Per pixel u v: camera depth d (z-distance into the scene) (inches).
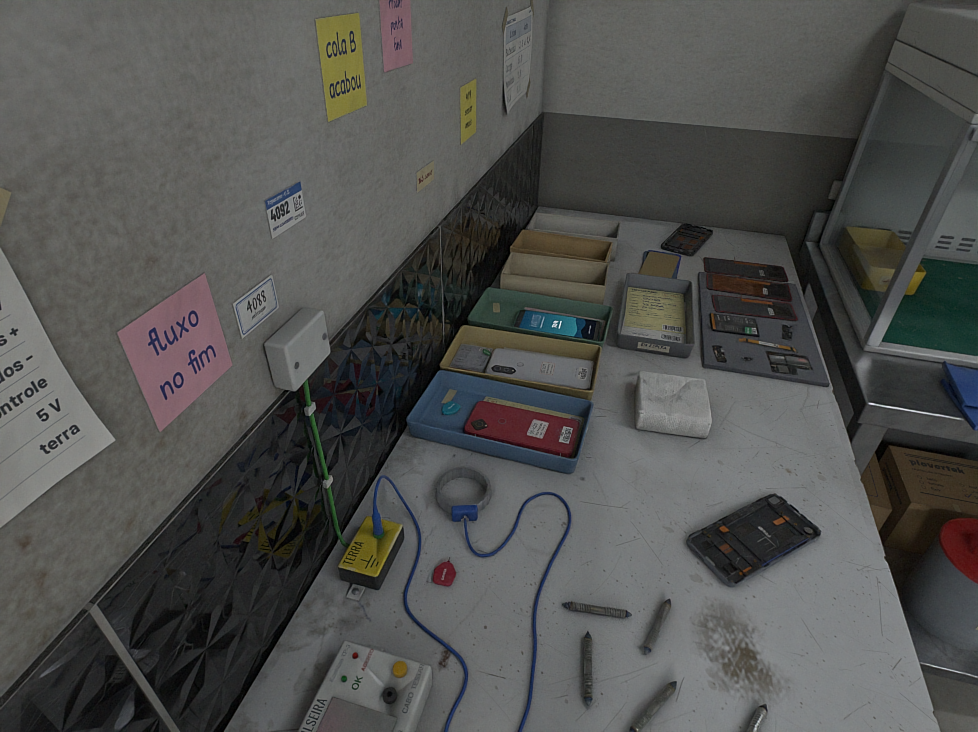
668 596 23.78
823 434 31.94
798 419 32.92
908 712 20.31
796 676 21.25
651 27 47.86
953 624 47.48
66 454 12.08
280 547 21.20
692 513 27.30
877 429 36.15
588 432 31.70
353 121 21.34
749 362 36.82
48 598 12.49
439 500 27.10
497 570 24.62
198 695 17.88
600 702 20.39
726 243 52.40
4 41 9.78
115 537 13.98
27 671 12.23
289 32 16.93
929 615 48.95
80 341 12.16
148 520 14.94
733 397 34.42
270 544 20.49
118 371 13.22
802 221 53.06
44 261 11.11
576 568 24.77
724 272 47.50
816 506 27.79
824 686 20.98
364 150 22.53
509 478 28.87
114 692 14.50
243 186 16.19
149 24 12.40
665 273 46.88
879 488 55.74
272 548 20.66
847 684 21.05
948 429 33.61
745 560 25.07
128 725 15.12
